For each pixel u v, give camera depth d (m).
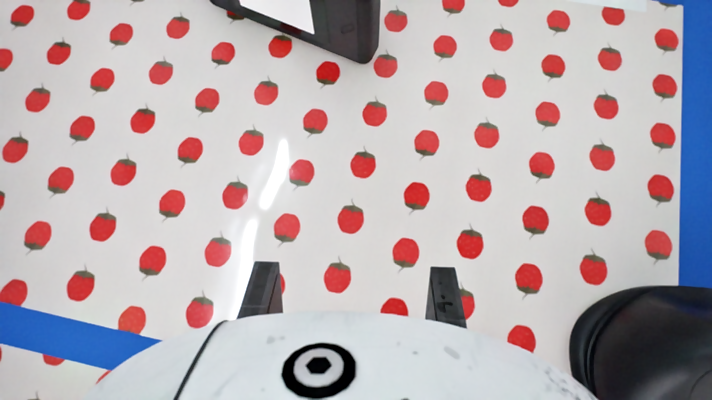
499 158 0.303
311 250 0.287
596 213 0.293
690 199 0.294
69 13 0.336
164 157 0.305
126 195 0.298
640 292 0.269
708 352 0.214
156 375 0.055
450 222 0.292
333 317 0.060
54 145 0.308
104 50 0.328
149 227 0.292
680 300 0.263
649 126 0.309
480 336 0.061
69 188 0.300
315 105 0.315
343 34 0.297
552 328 0.274
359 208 0.295
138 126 0.311
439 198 0.296
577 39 0.328
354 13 0.274
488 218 0.292
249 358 0.053
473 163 0.302
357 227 0.291
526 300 0.278
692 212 0.292
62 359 0.271
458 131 0.309
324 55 0.325
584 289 0.280
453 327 0.061
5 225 0.293
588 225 0.291
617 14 0.333
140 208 0.296
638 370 0.229
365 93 0.317
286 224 0.292
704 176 0.299
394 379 0.050
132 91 0.319
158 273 0.284
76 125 0.312
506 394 0.052
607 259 0.285
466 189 0.298
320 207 0.295
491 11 0.335
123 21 0.334
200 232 0.291
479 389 0.051
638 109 0.312
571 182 0.298
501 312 0.276
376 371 0.051
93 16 0.336
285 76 0.321
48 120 0.313
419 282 0.281
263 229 0.291
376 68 0.322
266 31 0.331
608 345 0.247
